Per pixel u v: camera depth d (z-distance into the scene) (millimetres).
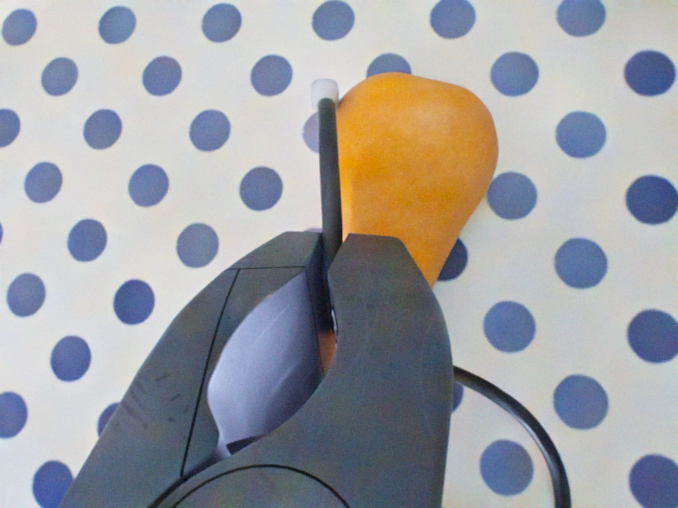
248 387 127
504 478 216
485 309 227
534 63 241
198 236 252
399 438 92
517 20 245
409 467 88
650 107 230
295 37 261
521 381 221
